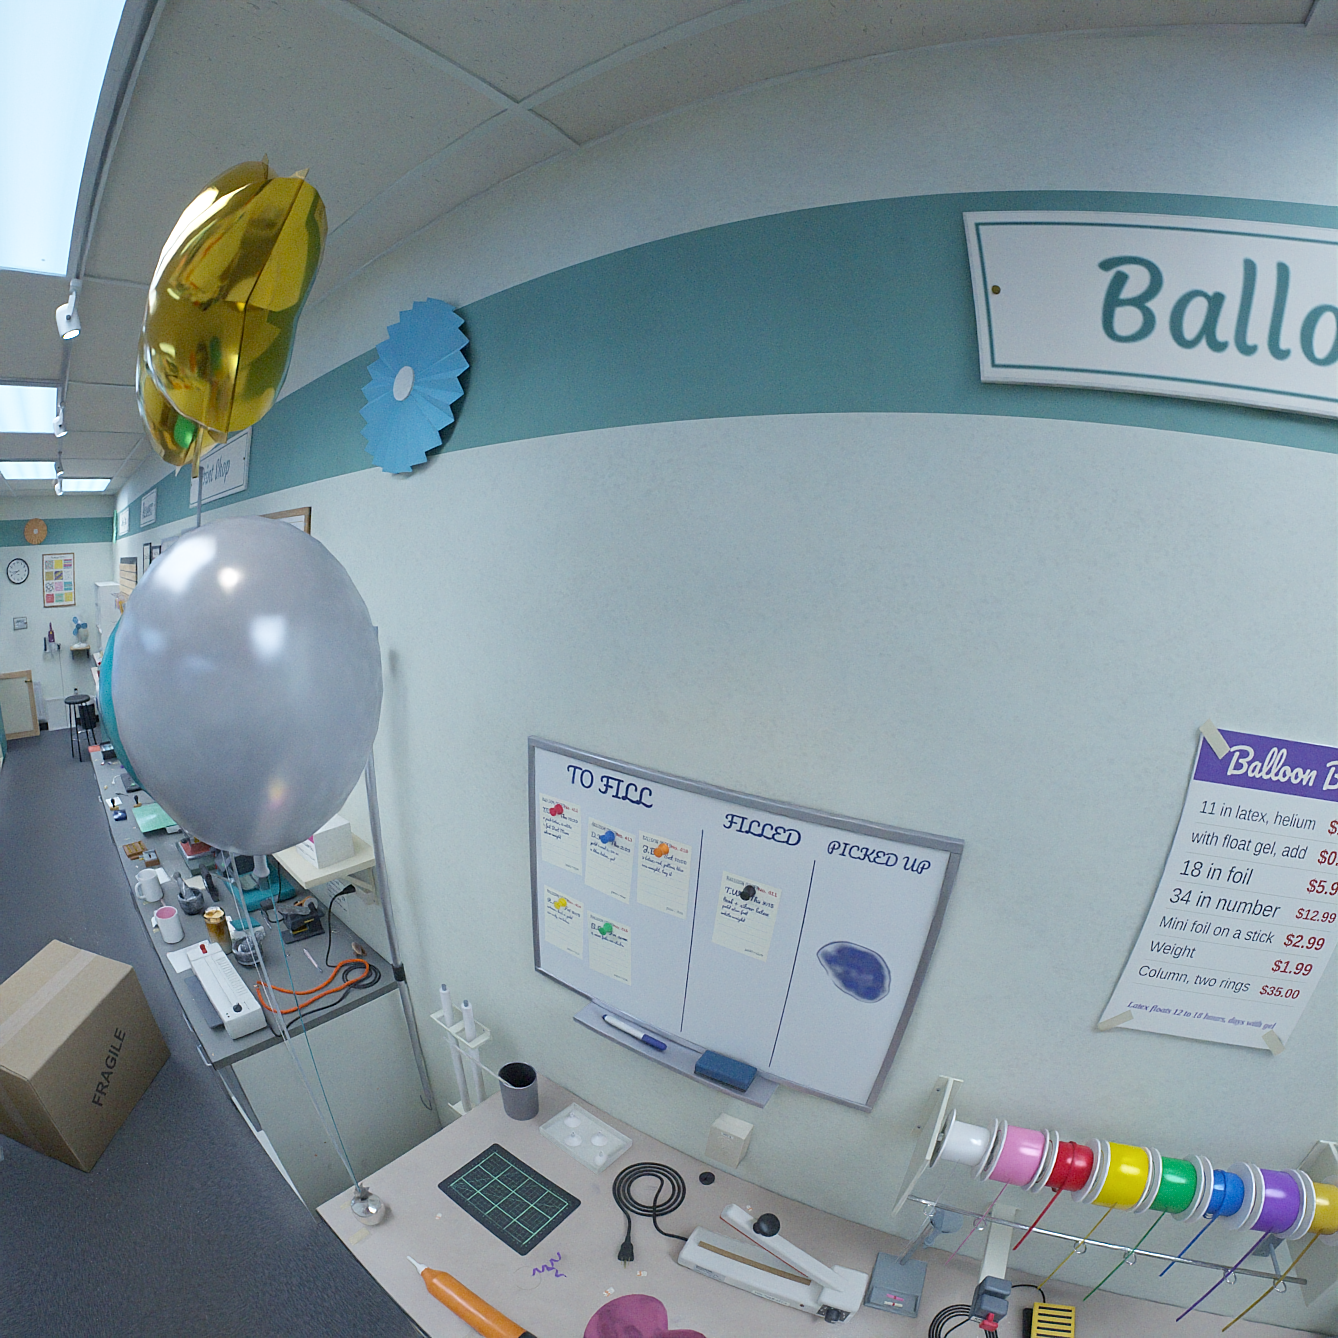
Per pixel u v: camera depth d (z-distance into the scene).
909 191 0.580
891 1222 0.682
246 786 0.369
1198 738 0.462
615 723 0.937
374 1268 0.577
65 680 5.051
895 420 0.651
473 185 0.985
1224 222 0.344
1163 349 0.431
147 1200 0.941
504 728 1.087
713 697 0.834
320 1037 1.223
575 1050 1.091
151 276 1.061
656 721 0.892
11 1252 0.546
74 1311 0.504
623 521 0.894
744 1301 0.578
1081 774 0.552
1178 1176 0.340
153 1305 0.632
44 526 4.606
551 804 1.019
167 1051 1.584
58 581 4.873
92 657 5.365
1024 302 0.521
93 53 0.343
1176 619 0.474
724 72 0.638
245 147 0.693
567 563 0.963
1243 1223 0.254
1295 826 0.375
